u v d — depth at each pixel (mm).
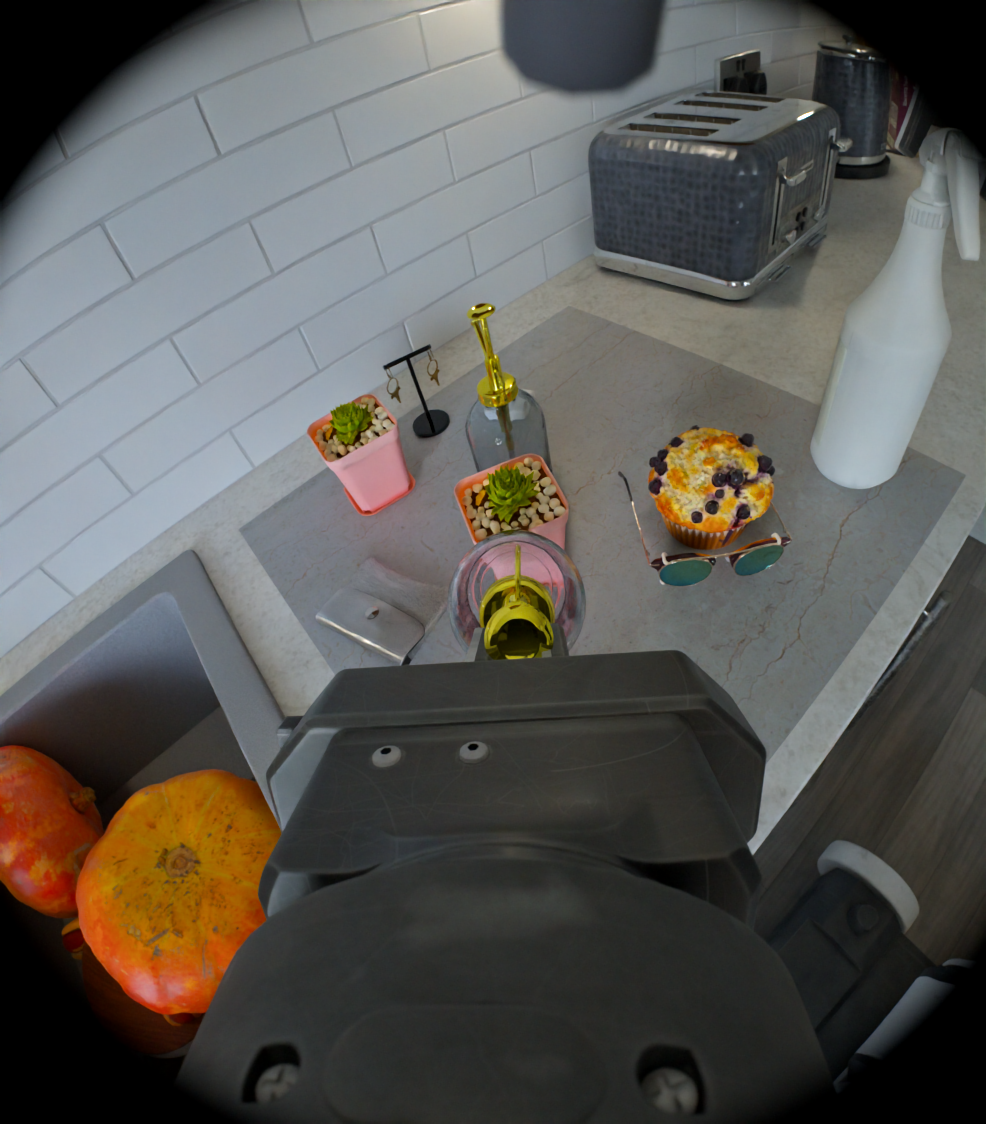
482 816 89
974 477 450
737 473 391
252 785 428
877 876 835
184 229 476
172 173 443
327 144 519
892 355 360
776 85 918
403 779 100
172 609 560
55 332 445
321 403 673
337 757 108
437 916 51
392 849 80
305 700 442
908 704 1180
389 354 702
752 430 536
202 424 586
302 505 595
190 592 533
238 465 640
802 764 340
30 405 457
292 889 81
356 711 119
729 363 611
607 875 57
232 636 487
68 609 570
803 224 678
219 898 343
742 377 590
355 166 552
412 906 53
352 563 526
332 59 475
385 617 461
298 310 594
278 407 638
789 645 392
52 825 429
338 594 492
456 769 102
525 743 108
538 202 729
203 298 521
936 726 1135
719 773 118
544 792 94
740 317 665
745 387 578
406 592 478
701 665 396
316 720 118
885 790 1082
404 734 114
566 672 129
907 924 807
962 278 648
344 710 120
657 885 58
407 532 538
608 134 659
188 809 385
